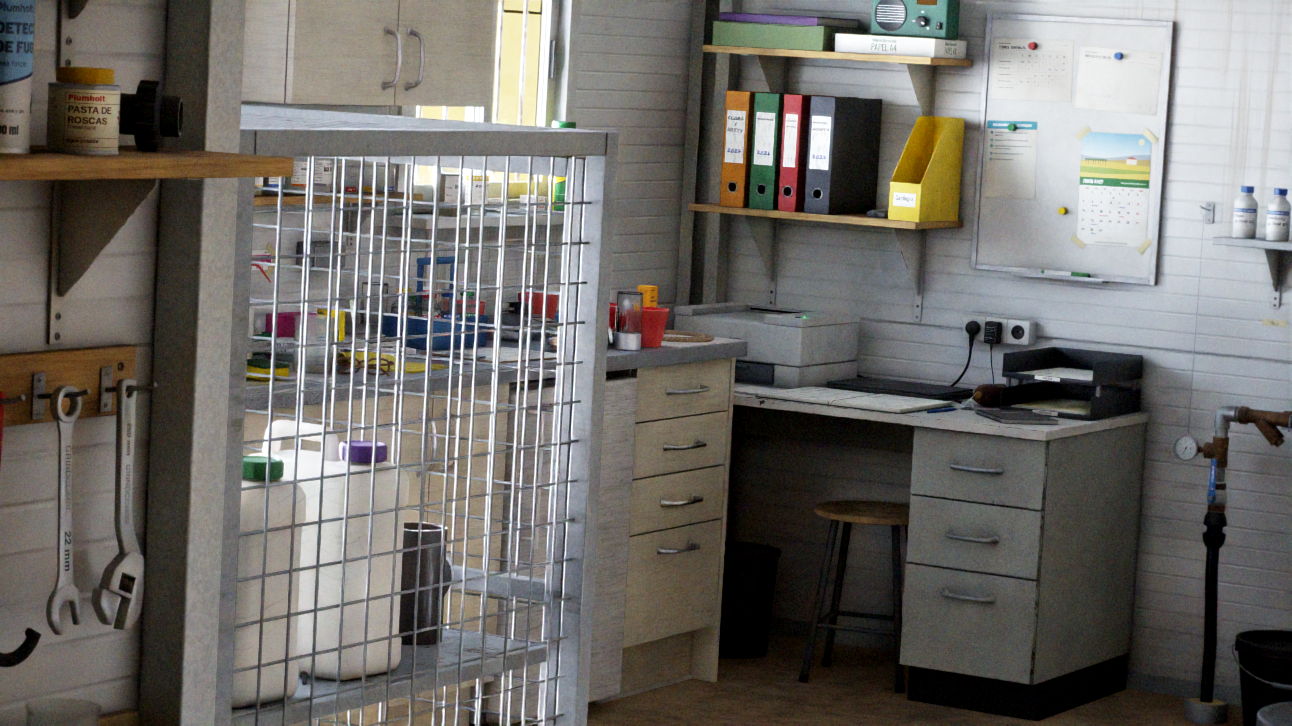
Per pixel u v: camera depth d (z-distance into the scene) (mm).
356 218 8140
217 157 3244
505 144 3955
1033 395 8915
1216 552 8534
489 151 3926
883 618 8993
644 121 9321
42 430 3345
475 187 8441
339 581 3890
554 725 4247
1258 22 8702
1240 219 8609
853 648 9360
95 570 3437
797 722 8292
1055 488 8423
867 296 9323
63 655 3406
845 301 9360
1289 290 8698
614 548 8214
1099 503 8683
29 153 3104
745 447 9549
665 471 8432
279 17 7400
